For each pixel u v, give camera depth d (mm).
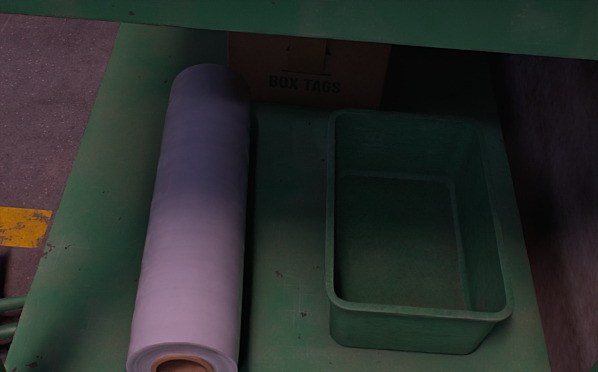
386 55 987
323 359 795
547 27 375
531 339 827
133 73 1091
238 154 868
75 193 929
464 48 387
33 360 773
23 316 807
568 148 873
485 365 802
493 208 822
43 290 831
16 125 1312
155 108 1043
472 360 805
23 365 768
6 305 981
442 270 881
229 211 801
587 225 803
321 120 1048
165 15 381
